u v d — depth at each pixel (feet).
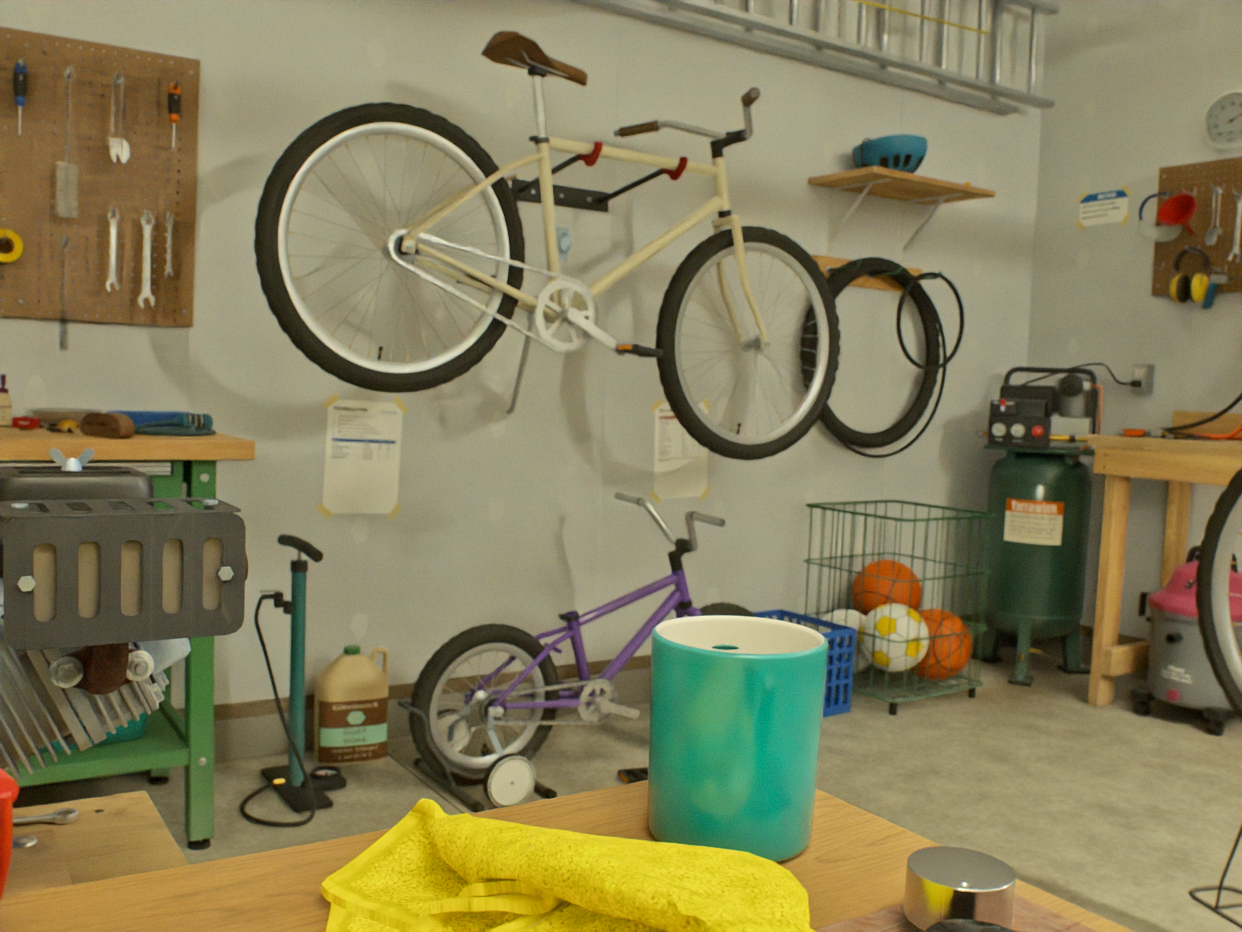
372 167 9.548
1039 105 13.782
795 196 12.172
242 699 9.280
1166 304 12.939
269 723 9.369
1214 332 12.460
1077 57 13.904
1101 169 13.642
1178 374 12.818
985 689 12.502
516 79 10.229
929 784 9.366
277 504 9.324
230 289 8.974
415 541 10.037
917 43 13.023
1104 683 11.911
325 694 9.178
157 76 8.464
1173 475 11.047
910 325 13.312
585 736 10.326
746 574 12.203
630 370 11.160
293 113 9.142
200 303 8.853
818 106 12.257
